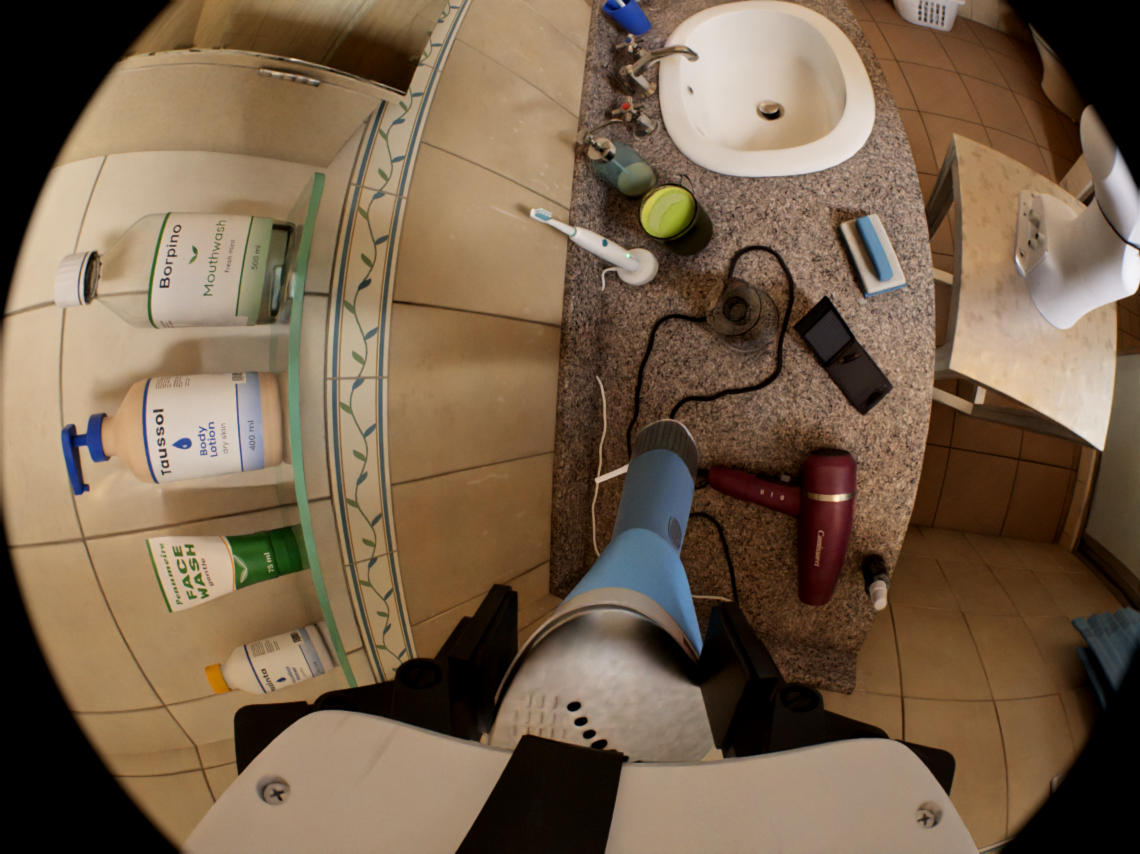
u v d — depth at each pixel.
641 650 0.090
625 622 0.089
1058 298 0.172
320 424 0.303
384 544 0.374
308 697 0.272
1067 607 0.230
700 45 0.470
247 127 0.135
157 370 0.155
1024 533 0.629
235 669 0.161
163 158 0.094
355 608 0.340
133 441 0.100
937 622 0.437
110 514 0.108
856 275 0.396
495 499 0.518
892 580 0.629
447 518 0.450
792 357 0.465
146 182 0.089
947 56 0.416
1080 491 0.416
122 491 0.123
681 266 0.545
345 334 0.312
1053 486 0.545
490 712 0.075
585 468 0.662
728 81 0.538
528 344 0.532
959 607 0.457
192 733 0.117
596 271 0.609
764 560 0.505
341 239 0.285
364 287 0.319
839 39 0.285
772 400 0.487
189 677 0.147
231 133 0.131
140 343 0.135
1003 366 0.284
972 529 0.788
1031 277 0.216
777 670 0.075
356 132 0.256
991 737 0.130
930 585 0.569
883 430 0.397
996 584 0.473
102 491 0.102
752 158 0.442
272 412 0.190
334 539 0.322
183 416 0.134
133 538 0.129
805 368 0.456
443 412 0.429
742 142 0.559
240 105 0.106
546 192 0.506
